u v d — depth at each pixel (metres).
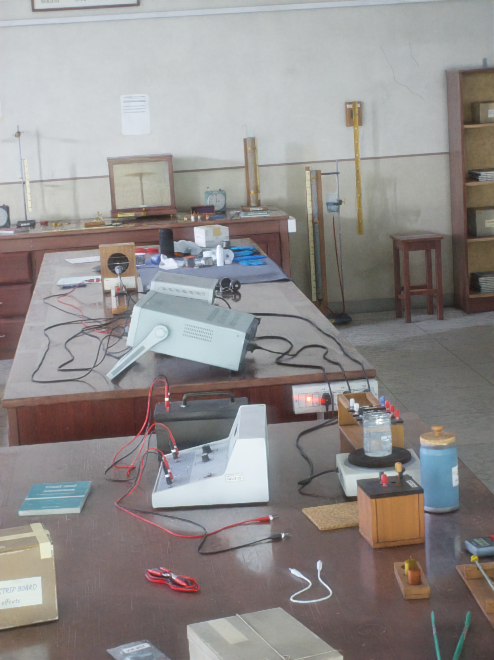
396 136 10.676
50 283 7.235
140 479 3.651
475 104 10.509
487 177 10.470
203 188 10.591
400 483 3.071
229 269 7.303
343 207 10.728
